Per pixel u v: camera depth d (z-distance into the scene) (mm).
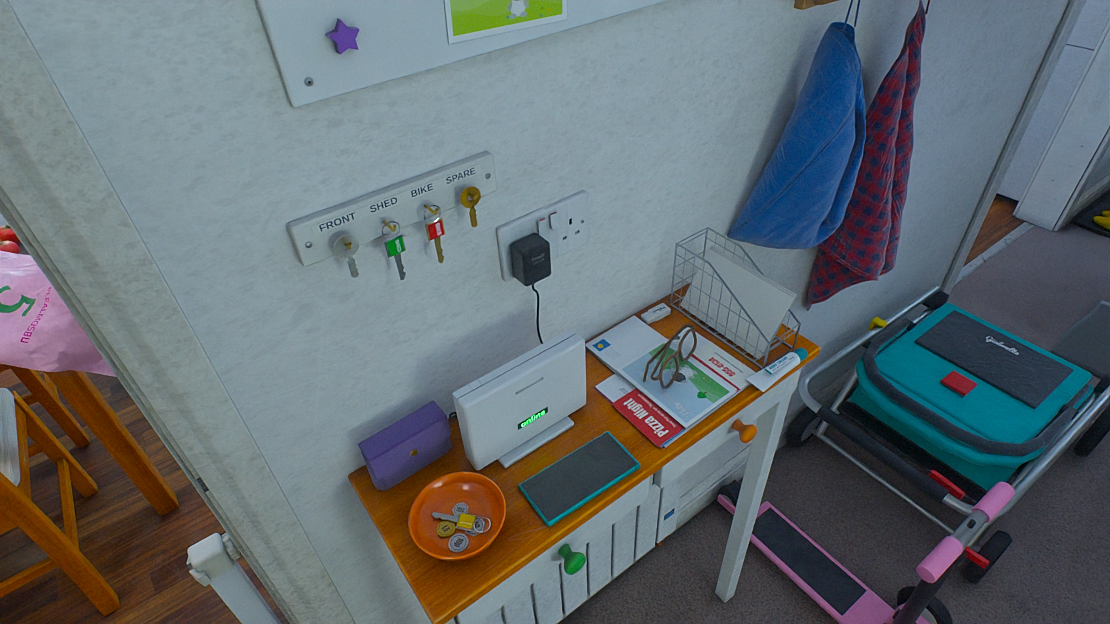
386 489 841
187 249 594
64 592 1664
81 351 1361
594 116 815
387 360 811
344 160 642
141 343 597
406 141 673
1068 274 2447
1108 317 2243
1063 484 1764
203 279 617
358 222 671
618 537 1332
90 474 1948
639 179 929
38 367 1320
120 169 529
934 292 1856
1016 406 1534
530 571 805
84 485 1854
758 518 1658
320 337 732
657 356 975
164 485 1785
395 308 777
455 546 774
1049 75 1680
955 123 1515
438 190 711
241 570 992
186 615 1601
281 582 881
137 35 491
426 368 861
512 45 679
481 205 777
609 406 939
